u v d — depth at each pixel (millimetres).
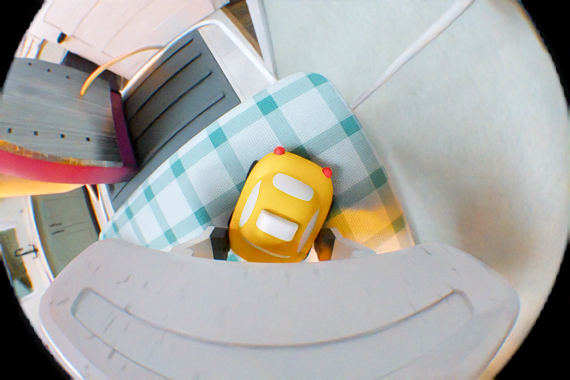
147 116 152
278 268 62
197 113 145
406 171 264
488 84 56
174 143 150
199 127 148
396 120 223
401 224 122
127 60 892
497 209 83
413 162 232
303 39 319
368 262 62
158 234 137
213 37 1033
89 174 89
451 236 186
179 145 150
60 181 62
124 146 133
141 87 153
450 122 124
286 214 80
